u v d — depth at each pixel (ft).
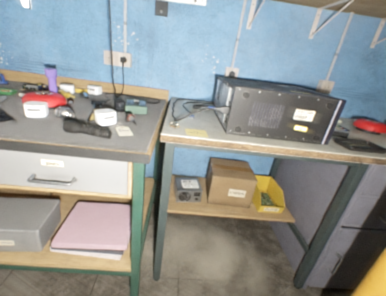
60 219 3.417
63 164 2.179
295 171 4.262
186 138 2.283
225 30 3.891
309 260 3.368
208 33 3.904
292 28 3.906
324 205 3.375
